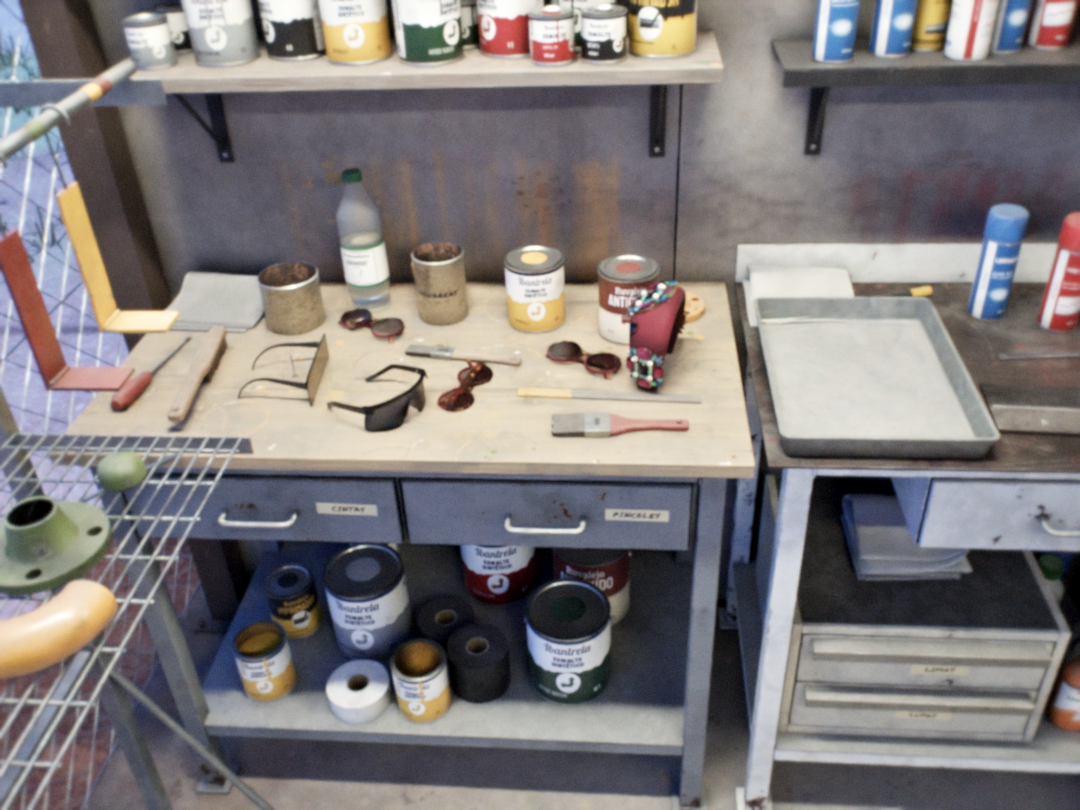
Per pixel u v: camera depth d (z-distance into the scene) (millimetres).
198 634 2452
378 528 1634
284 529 1653
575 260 1956
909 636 1734
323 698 2016
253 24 1631
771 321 1793
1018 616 1733
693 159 1823
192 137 1880
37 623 1021
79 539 1191
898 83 1544
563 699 1964
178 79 1575
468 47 1645
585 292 1941
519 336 1807
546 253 1801
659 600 2206
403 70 1556
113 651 1069
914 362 1668
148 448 1381
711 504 1551
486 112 1806
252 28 1627
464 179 1881
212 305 1940
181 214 1972
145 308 1984
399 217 1936
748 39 1698
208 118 1856
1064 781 2012
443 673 1920
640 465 1476
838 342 1731
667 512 1564
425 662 2005
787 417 1553
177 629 1855
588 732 1919
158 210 1971
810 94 1740
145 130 1880
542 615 1926
